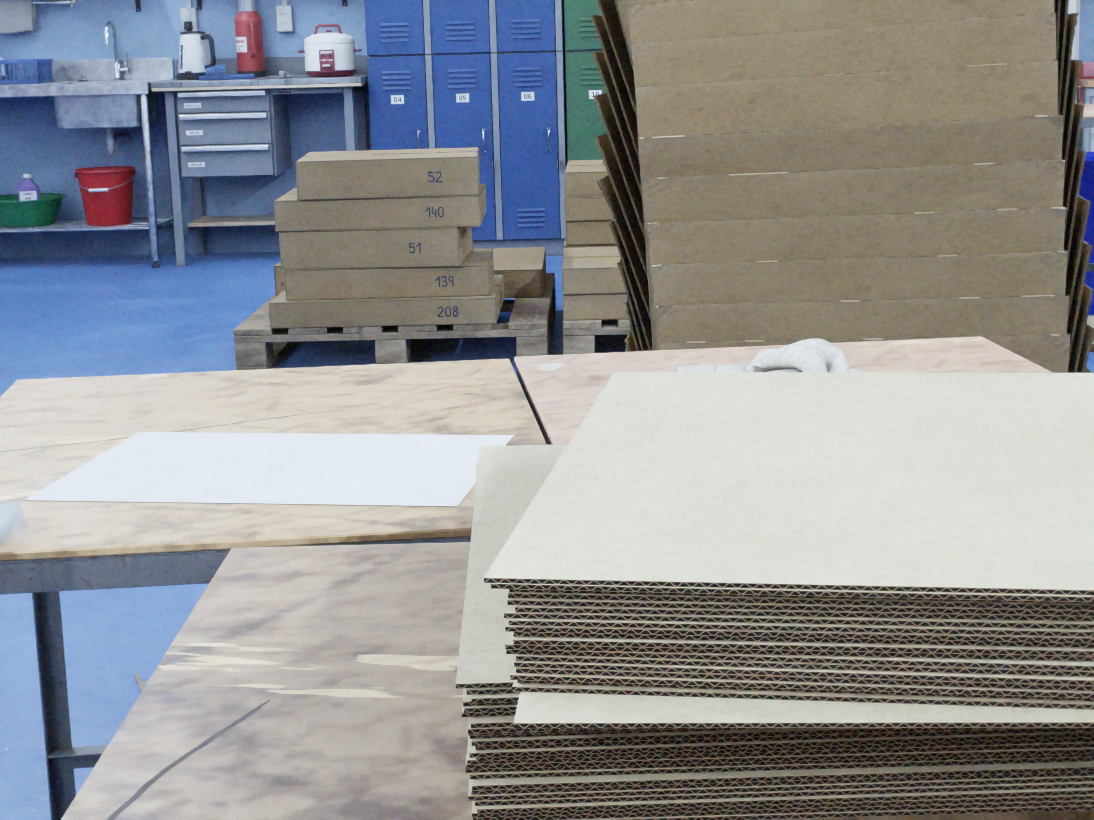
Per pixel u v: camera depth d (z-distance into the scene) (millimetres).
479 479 1450
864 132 3194
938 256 3252
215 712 1218
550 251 8786
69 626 3499
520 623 968
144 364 6218
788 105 3252
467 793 1079
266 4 9001
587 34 8547
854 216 3253
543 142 8653
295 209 5916
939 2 3170
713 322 3336
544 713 949
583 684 977
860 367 2336
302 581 1500
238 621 1403
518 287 6474
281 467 1885
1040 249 3245
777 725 929
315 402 2210
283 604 1441
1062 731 1021
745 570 965
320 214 5919
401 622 1390
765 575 956
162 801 1080
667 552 1001
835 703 952
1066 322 3275
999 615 936
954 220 3238
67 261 9065
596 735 1017
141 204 9213
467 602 1144
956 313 3285
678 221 3306
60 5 9026
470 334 5957
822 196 3252
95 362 6281
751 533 1034
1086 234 6627
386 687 1255
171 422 2120
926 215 3239
